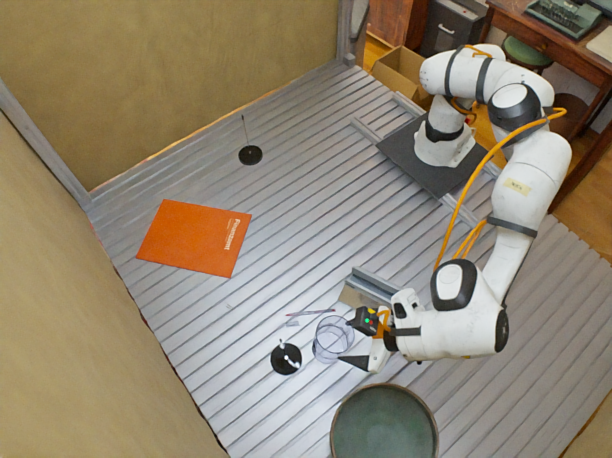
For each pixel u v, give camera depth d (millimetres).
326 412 991
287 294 1144
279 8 1328
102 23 1001
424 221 1258
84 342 524
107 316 746
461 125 1206
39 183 885
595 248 2020
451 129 1201
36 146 1070
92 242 1109
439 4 2421
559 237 1216
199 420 913
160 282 1184
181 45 1197
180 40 1183
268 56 1448
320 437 950
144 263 1211
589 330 1060
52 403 341
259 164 1391
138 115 1272
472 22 2317
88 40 1009
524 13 1937
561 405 963
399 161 1337
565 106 2301
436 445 862
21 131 1012
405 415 946
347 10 1470
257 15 1295
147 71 1188
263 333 1088
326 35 1557
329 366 1046
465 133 1286
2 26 850
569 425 937
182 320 1111
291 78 1607
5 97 927
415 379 1026
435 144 1266
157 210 1303
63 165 1168
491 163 1334
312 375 1027
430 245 1216
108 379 530
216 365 1045
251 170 1379
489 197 1310
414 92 2339
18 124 994
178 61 1232
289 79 1605
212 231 1250
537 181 707
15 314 381
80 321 570
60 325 478
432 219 1261
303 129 1473
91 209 1304
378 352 738
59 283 589
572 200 2181
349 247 1217
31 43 920
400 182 1338
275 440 949
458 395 990
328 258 1213
